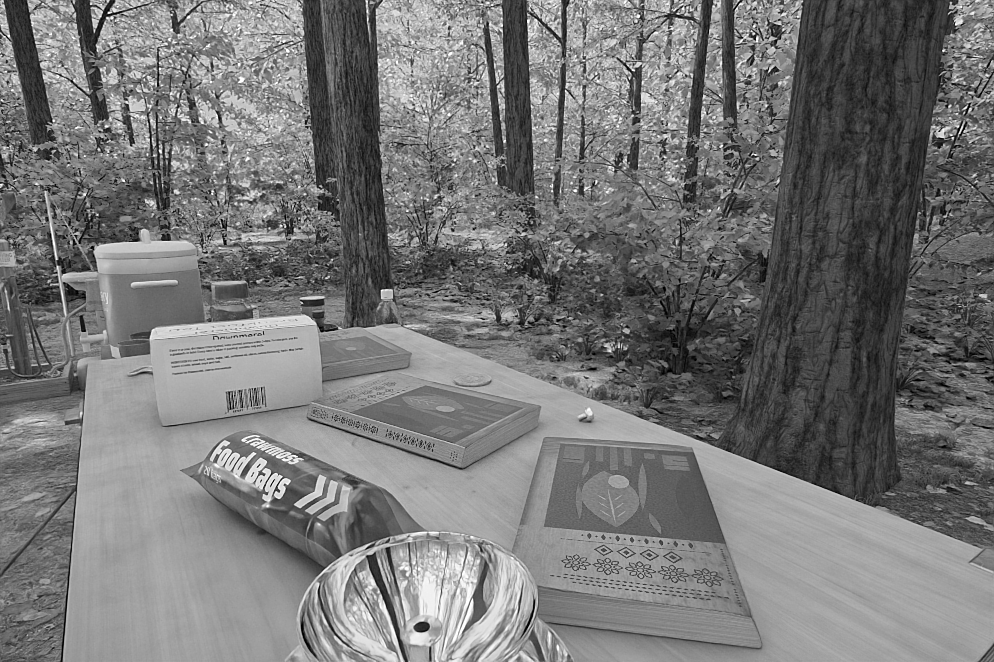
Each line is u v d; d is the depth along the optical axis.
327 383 0.619
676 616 0.246
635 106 31.123
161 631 0.255
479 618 0.210
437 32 43.831
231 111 39.053
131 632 0.254
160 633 0.254
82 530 0.336
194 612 0.267
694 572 0.268
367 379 0.633
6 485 2.779
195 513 0.354
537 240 7.979
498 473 0.406
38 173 8.094
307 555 0.290
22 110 28.538
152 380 0.633
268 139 41.577
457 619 0.214
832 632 0.252
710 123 27.454
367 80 5.280
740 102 29.755
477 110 42.074
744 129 5.195
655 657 0.239
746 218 5.836
